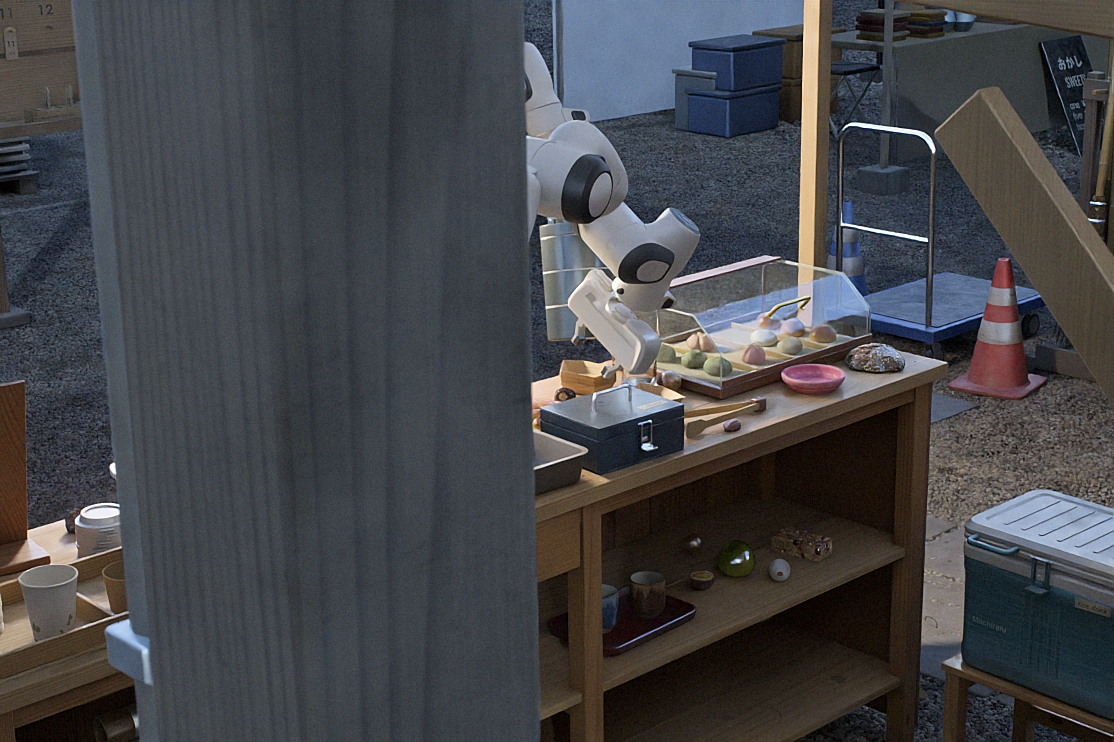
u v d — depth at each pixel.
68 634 2.529
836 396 3.590
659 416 3.254
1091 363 0.955
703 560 3.853
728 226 8.917
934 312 6.749
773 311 3.663
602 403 3.300
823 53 4.017
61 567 2.608
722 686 3.964
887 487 3.952
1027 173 0.959
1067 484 5.530
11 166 9.898
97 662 2.538
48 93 7.251
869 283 7.825
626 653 3.441
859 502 4.019
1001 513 3.677
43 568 2.606
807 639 4.177
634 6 11.636
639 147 10.973
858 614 4.091
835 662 4.063
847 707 3.869
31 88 7.350
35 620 2.561
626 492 3.254
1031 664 3.594
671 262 3.178
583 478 3.182
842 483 4.043
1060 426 6.036
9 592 2.701
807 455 4.101
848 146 10.914
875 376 3.708
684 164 10.442
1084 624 3.480
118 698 3.153
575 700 3.284
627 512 3.939
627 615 3.586
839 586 4.115
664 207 9.352
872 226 8.860
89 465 5.841
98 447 6.024
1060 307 0.961
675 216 3.186
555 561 3.136
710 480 4.104
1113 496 5.434
